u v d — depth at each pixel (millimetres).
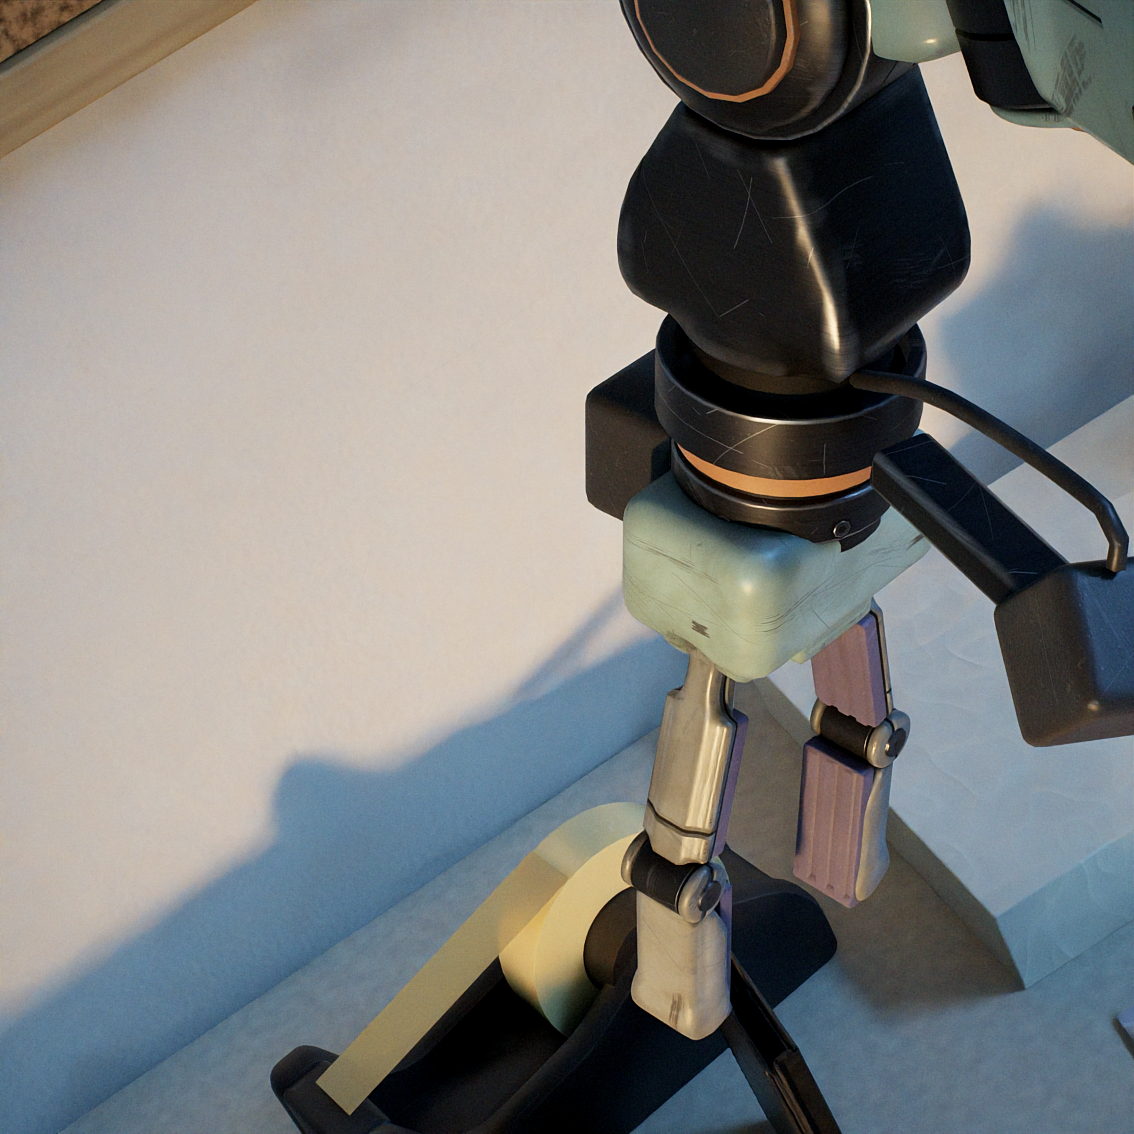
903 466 479
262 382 847
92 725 870
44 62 760
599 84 854
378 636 901
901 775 849
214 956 924
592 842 814
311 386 855
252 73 806
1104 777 818
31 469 827
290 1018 918
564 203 866
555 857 815
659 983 566
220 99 805
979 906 803
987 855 812
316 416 859
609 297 886
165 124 801
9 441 820
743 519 503
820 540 505
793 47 436
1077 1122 770
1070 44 390
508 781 945
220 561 866
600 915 817
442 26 825
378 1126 787
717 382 494
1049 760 831
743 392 491
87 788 878
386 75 824
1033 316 960
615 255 881
